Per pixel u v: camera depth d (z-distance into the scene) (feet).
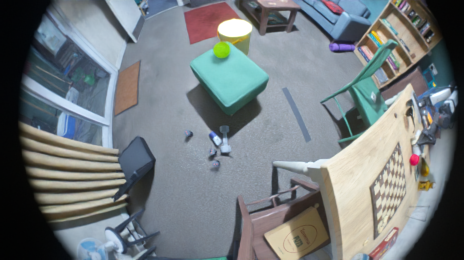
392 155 0.767
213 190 2.964
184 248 2.279
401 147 0.801
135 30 4.685
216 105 3.693
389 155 0.796
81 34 1.715
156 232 2.294
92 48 2.517
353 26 3.250
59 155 0.840
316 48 4.523
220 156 3.251
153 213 2.633
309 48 4.495
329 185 0.822
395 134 0.869
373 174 0.759
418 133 0.751
